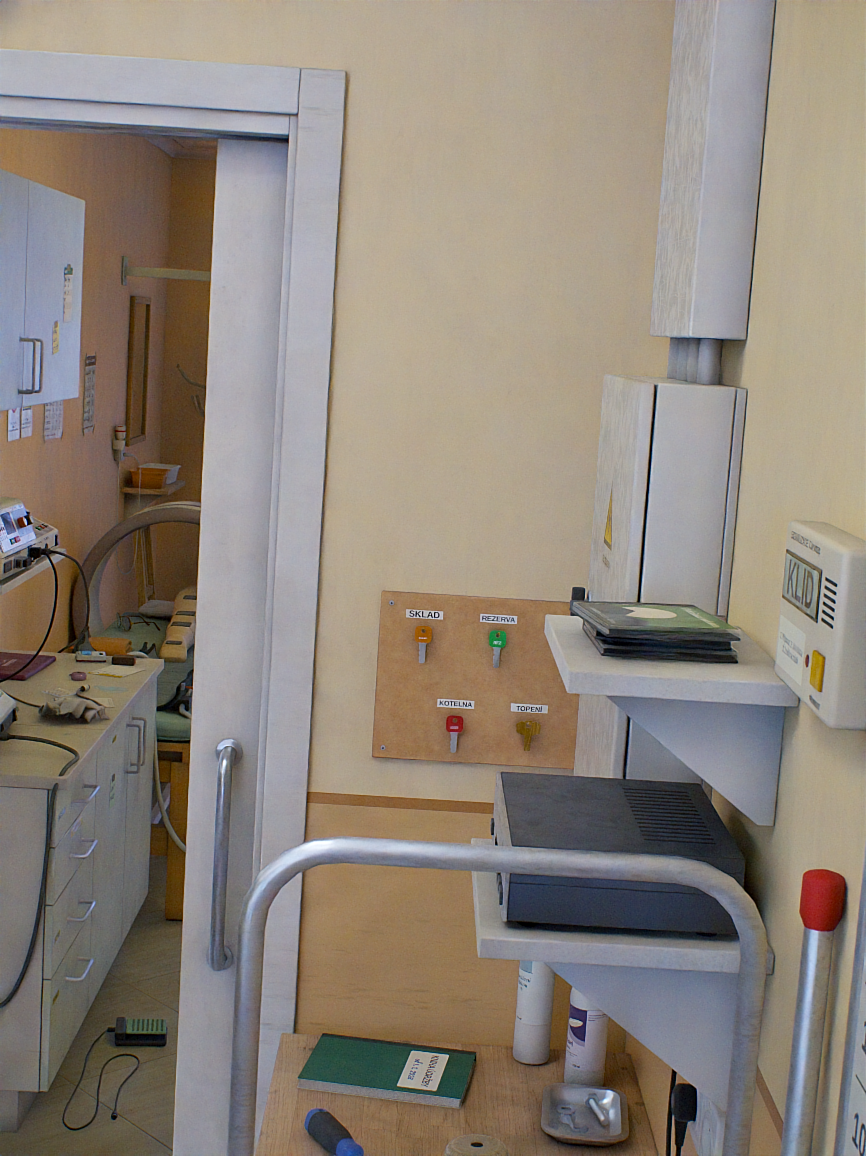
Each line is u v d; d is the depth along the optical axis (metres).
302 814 2.365
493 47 2.233
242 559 2.378
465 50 2.233
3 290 4.038
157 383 8.469
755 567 1.708
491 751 2.354
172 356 8.626
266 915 1.397
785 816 1.505
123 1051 4.304
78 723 4.227
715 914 1.521
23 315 4.252
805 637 1.311
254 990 1.400
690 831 1.590
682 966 1.507
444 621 2.328
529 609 2.326
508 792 1.687
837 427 1.403
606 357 2.290
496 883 1.653
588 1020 2.216
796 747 1.479
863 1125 1.122
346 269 2.273
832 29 1.511
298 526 2.309
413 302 2.279
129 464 7.808
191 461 8.700
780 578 1.587
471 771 2.370
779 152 1.715
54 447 6.201
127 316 7.519
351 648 2.345
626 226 2.266
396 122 2.246
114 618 7.667
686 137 1.938
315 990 2.414
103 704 4.444
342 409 2.299
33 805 3.733
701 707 1.527
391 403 2.298
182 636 6.173
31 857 3.750
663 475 1.817
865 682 1.222
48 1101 4.005
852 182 1.403
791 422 1.581
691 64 1.934
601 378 2.294
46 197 4.419
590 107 2.244
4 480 5.488
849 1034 1.157
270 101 2.230
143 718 4.685
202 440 8.686
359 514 2.319
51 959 3.784
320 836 2.382
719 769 1.536
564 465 2.310
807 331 1.538
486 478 2.312
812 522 1.389
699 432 1.810
